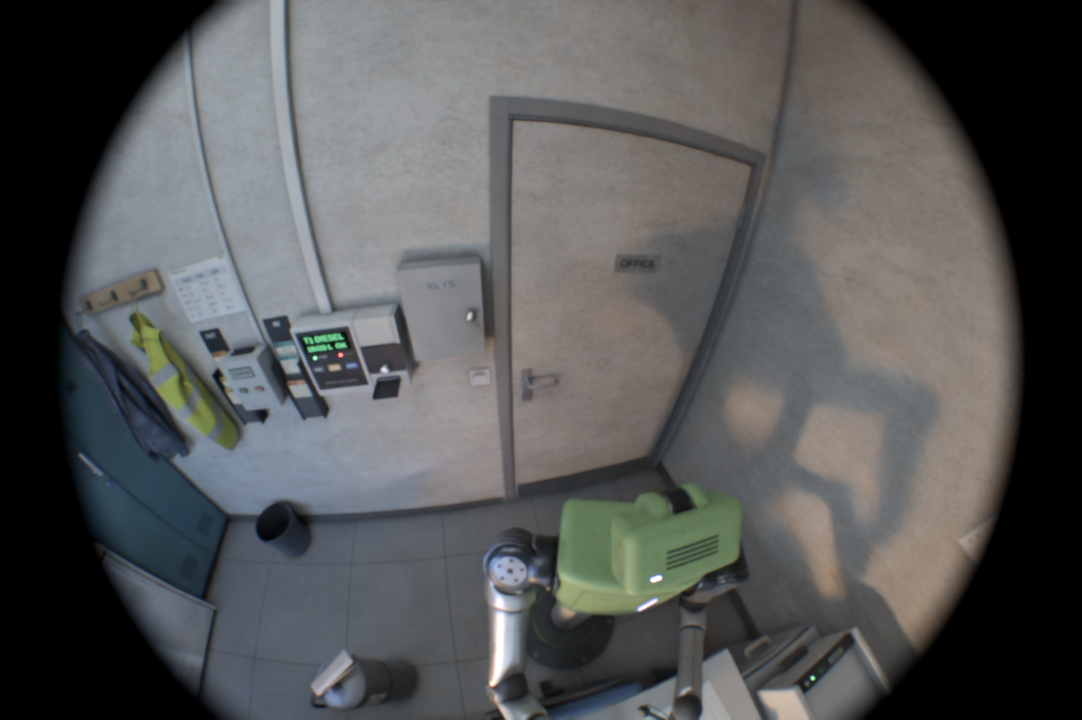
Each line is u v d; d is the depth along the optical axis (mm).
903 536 513
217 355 811
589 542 482
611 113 735
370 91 559
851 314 742
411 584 1368
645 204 950
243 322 798
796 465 998
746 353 1262
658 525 311
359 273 849
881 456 640
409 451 1374
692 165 890
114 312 544
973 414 352
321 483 1372
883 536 584
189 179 486
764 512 1153
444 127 674
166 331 687
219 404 909
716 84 711
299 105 514
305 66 458
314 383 917
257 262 713
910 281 521
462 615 1266
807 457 947
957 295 385
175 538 873
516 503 1866
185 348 753
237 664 729
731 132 826
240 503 1326
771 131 836
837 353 812
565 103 696
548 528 1730
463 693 937
